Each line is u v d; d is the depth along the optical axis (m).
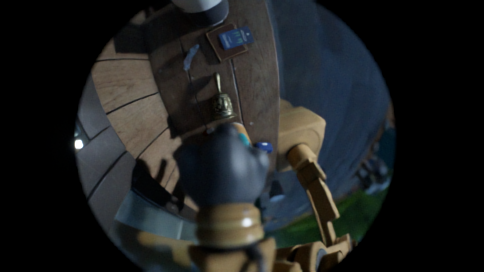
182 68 0.228
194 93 0.285
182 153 0.080
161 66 0.213
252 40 0.181
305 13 0.387
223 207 0.061
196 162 0.079
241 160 0.073
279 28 0.600
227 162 0.067
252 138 0.379
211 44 0.189
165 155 0.285
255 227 0.053
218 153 0.070
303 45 0.678
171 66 0.219
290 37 0.649
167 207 0.151
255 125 0.346
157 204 0.130
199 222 0.057
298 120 0.489
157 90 0.257
